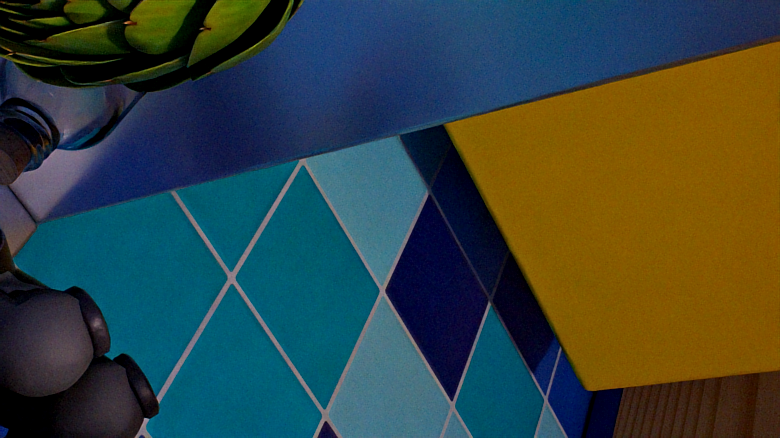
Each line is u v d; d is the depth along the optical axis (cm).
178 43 27.9
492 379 89.2
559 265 82.0
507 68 39.7
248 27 28.4
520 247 82.1
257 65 42.8
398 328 79.3
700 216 75.8
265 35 29.8
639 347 84.5
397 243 81.2
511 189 79.1
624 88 71.7
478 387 87.2
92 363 16.1
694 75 69.7
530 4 37.9
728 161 72.6
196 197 64.3
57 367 14.6
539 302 84.9
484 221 92.8
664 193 75.6
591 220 78.7
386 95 41.9
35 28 27.1
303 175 73.2
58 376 14.7
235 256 66.2
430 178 86.8
